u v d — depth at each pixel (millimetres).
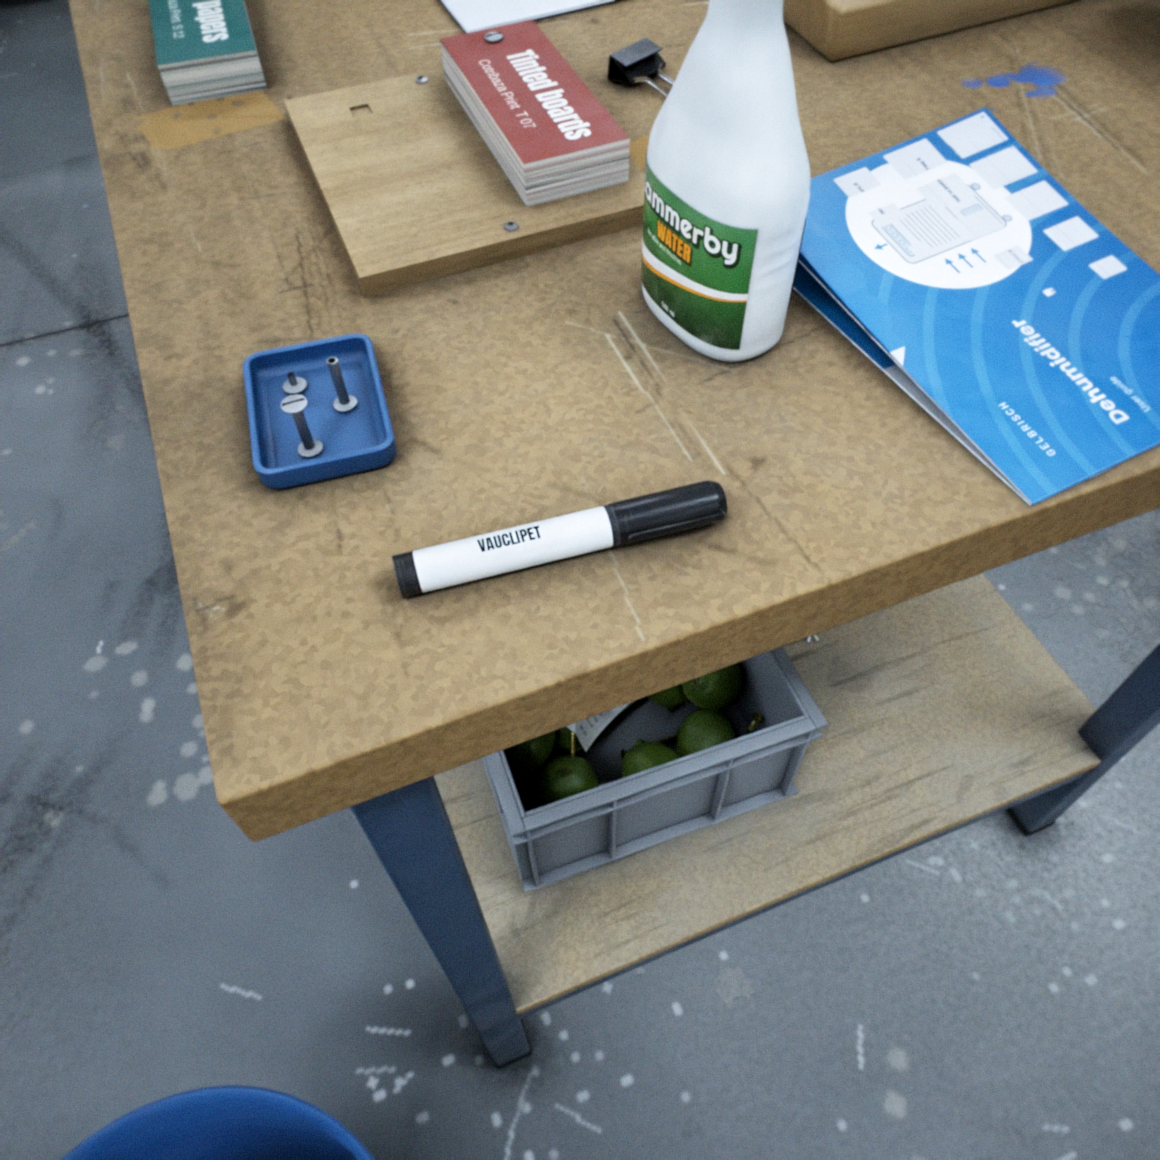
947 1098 1002
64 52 2459
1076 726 1013
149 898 1149
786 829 953
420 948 1105
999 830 1171
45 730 1290
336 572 374
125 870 1171
